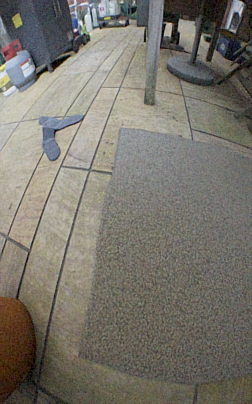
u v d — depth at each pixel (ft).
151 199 1.300
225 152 1.493
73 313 0.943
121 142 1.640
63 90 2.648
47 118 2.116
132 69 2.840
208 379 0.615
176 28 3.667
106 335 0.842
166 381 0.664
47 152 1.717
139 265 1.060
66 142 1.797
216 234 1.095
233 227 1.098
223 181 1.326
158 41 1.283
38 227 1.296
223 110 1.984
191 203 1.249
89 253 1.144
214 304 0.857
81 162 1.600
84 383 0.708
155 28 1.175
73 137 1.834
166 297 0.936
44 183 1.520
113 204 1.291
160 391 0.656
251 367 0.563
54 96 2.573
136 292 0.974
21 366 0.589
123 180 1.398
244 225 1.087
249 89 1.702
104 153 1.624
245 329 0.713
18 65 2.605
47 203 1.396
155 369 0.711
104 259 1.086
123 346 0.802
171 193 1.312
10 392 0.451
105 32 6.458
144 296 0.957
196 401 0.578
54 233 1.244
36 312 0.938
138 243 1.136
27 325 0.813
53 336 0.860
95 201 1.361
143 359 0.751
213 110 1.970
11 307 0.775
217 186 1.304
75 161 1.617
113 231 1.182
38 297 0.993
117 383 0.708
